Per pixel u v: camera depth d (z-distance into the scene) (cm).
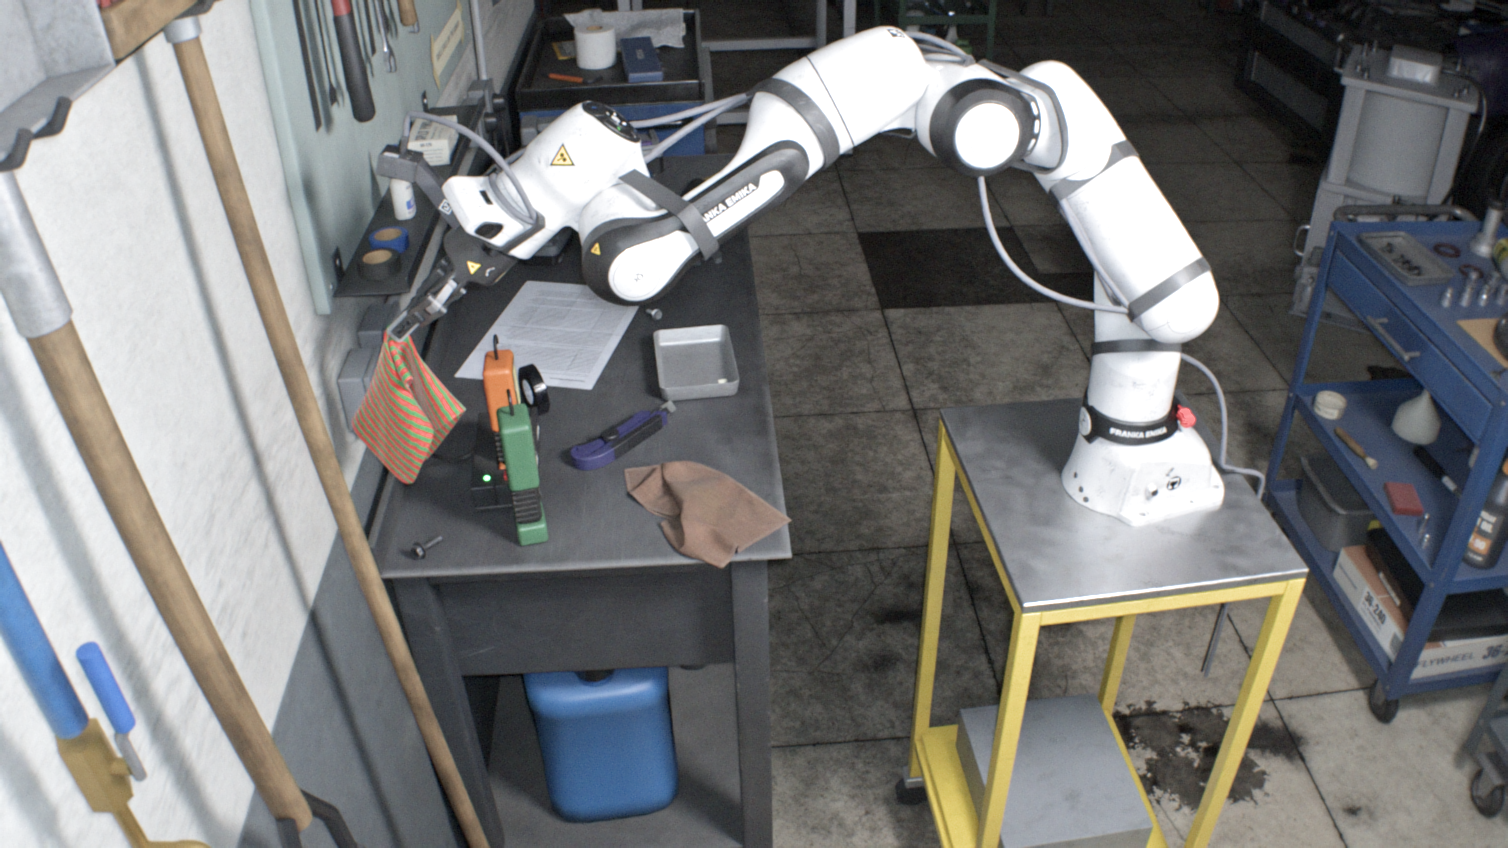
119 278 87.0
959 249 426.8
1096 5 720.1
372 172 157.4
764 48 578.4
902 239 434.1
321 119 135.0
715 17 694.7
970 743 197.2
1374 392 266.8
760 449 170.9
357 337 153.7
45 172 75.6
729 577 163.4
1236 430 328.1
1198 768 228.6
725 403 181.0
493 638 166.9
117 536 84.7
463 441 173.4
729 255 223.4
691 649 170.8
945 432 172.6
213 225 106.4
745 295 210.0
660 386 179.8
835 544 290.2
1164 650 257.0
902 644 261.1
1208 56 631.8
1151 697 245.5
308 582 128.7
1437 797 218.1
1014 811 184.5
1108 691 212.1
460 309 207.5
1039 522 151.8
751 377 187.1
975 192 469.2
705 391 180.8
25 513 71.7
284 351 104.2
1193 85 587.4
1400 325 216.9
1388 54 360.9
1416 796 218.8
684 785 202.5
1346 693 243.4
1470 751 210.9
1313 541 266.3
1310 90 447.7
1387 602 235.9
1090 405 149.4
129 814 70.4
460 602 162.6
